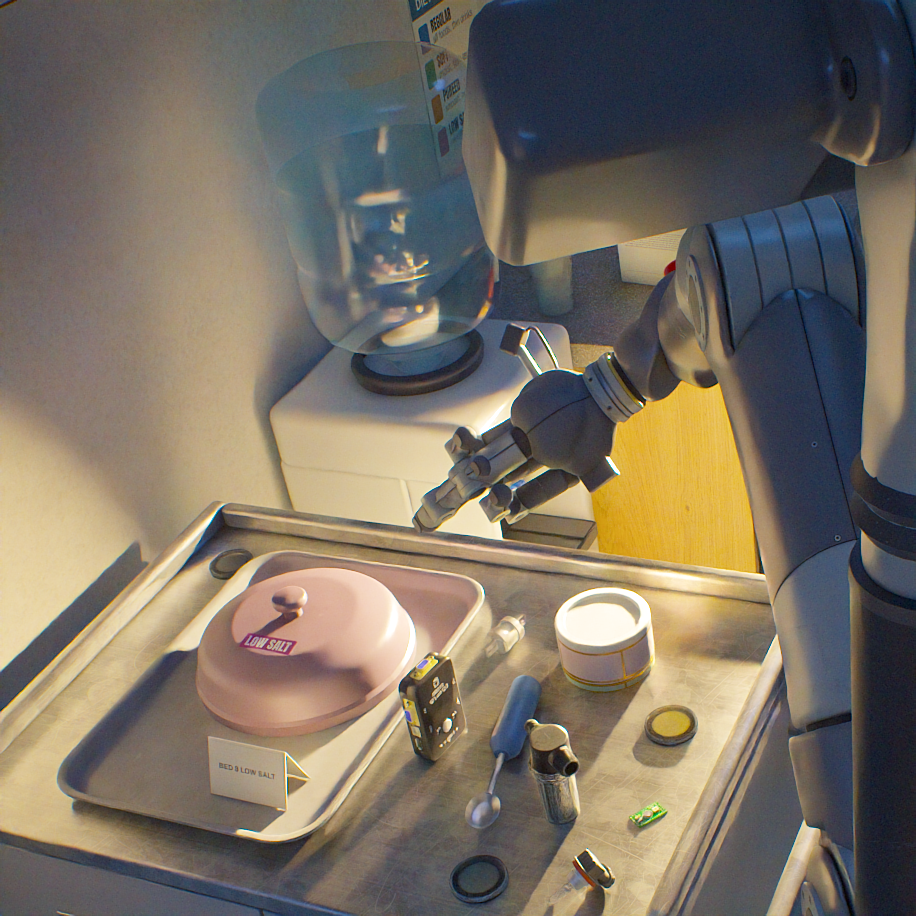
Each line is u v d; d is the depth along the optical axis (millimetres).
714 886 1429
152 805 1491
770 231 882
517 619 1628
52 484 1723
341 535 1812
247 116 1953
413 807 1449
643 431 2311
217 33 1874
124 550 1855
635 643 1521
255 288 2023
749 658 1562
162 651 1698
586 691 1553
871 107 346
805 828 1481
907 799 477
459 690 1579
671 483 2352
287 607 1574
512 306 2383
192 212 1880
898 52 335
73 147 1676
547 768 1359
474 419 1932
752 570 2397
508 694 1522
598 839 1386
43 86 1622
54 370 1700
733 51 357
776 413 863
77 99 1671
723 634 1599
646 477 2363
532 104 350
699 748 1465
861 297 887
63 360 1710
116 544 1840
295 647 1557
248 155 1967
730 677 1542
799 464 851
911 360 387
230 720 1560
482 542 1738
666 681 1550
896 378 397
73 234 1696
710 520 2368
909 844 490
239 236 1974
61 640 1775
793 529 847
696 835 1334
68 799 1519
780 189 415
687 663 1568
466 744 1511
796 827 1715
